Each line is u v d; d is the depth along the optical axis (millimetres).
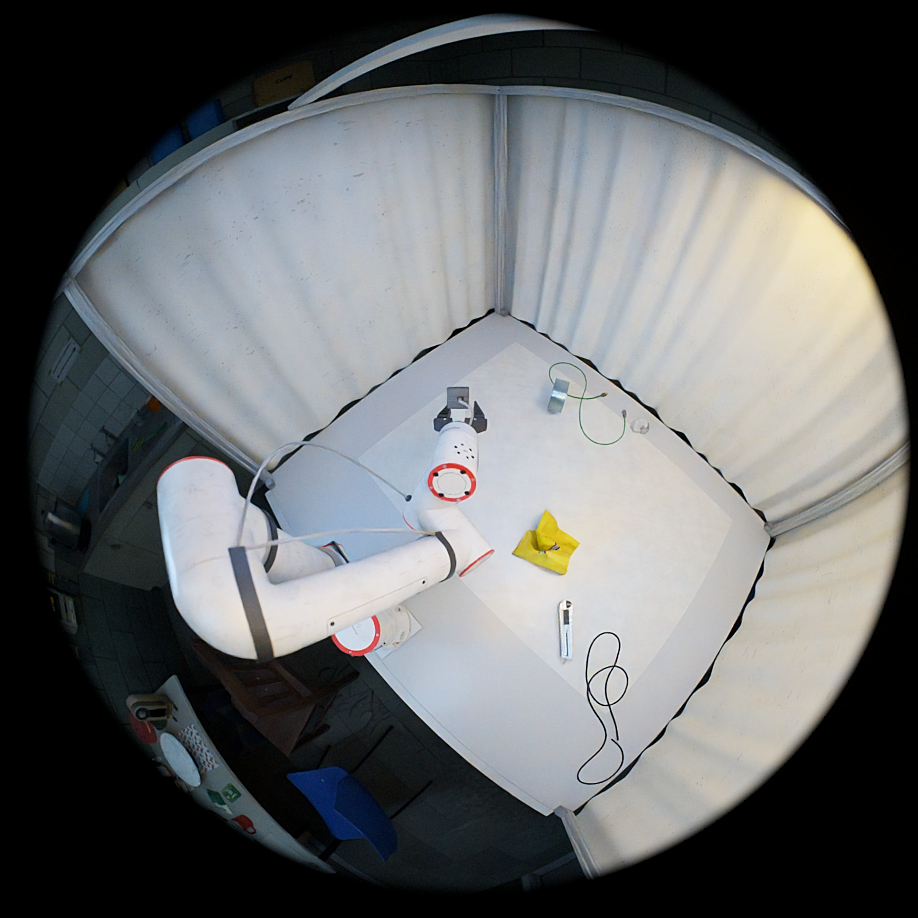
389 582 350
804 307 349
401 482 923
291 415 914
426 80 923
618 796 385
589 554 790
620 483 881
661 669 607
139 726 403
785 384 503
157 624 1242
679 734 446
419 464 948
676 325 717
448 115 479
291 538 281
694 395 792
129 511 1030
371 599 321
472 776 1041
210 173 269
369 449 983
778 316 429
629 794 369
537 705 606
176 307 413
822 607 321
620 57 357
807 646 288
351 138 411
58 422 633
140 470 997
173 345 463
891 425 202
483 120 540
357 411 1060
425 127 481
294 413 914
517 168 689
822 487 501
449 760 1099
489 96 472
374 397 1084
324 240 590
